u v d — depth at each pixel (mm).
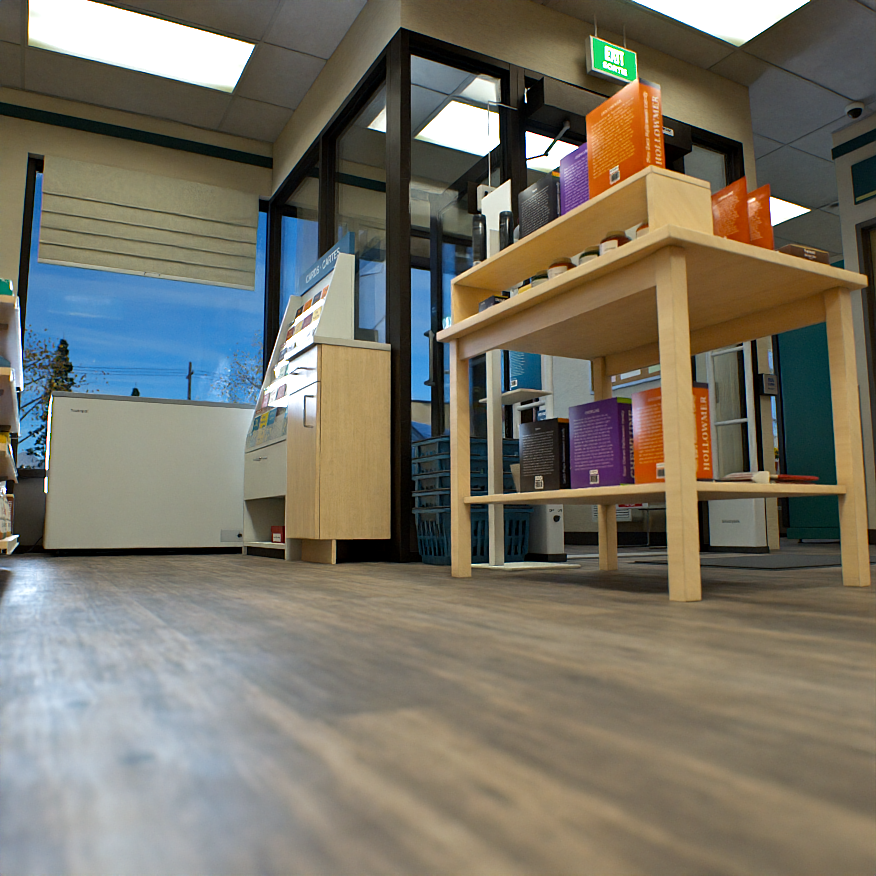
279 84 4634
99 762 490
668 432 1549
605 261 1702
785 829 373
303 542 3462
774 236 7138
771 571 2372
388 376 3339
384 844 365
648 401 1799
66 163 4666
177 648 962
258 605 1492
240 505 4318
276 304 5279
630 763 487
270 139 5309
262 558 3685
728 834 369
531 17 3866
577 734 558
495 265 2200
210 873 332
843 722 572
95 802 418
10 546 2064
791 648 919
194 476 4214
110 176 4785
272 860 346
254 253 5204
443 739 549
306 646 981
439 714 622
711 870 331
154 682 750
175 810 408
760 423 4359
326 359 3210
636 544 5210
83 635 1071
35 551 4452
